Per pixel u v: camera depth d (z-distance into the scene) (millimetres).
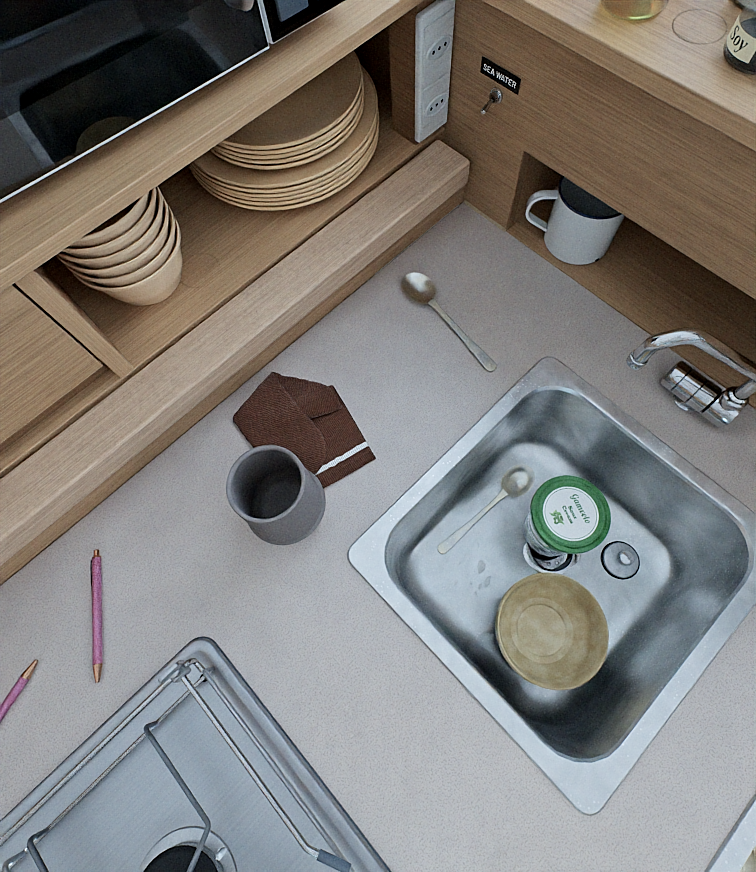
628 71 446
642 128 500
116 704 542
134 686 548
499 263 725
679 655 543
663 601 677
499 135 635
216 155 620
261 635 560
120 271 524
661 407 635
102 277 533
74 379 530
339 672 543
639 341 670
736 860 470
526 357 669
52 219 419
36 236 413
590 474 743
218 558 593
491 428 633
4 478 539
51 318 473
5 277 408
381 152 682
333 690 537
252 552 594
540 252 728
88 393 571
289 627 562
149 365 580
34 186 433
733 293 689
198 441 647
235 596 577
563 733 588
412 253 738
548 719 638
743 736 506
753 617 544
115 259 509
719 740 506
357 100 611
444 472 615
